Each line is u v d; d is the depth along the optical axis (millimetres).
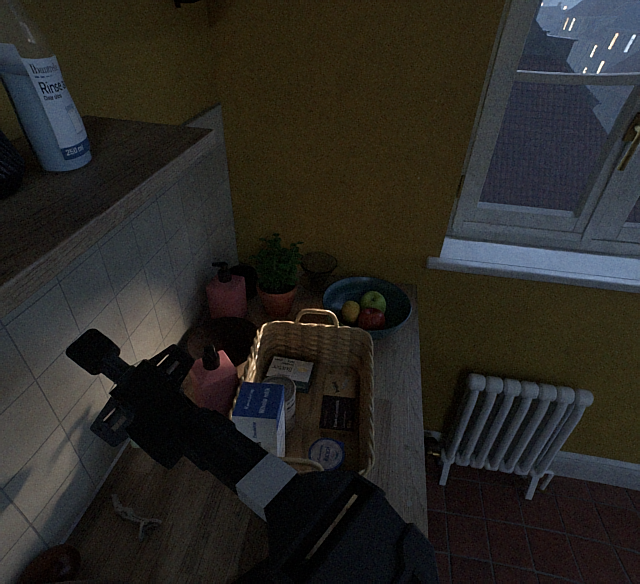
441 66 993
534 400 1511
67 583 533
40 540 666
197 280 1098
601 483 1844
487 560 1569
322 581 296
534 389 1432
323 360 1043
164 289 929
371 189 1196
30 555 655
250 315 1197
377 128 1095
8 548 615
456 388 1641
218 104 1094
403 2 931
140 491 781
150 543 713
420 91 1030
